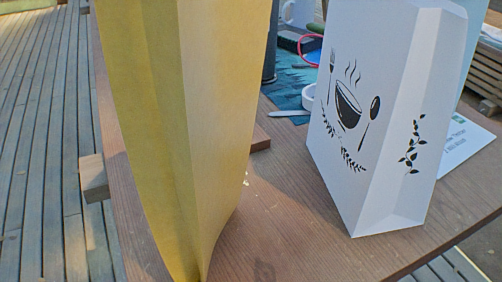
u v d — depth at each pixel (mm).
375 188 374
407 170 375
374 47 336
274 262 390
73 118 2023
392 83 310
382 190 381
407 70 290
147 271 372
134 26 174
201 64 216
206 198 268
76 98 2234
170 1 154
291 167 529
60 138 1852
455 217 445
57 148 1777
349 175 419
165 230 279
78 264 1207
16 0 4096
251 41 283
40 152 1741
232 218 443
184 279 326
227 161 327
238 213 451
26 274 1142
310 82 761
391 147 342
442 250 424
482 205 463
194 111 206
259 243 412
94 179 539
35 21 3802
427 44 280
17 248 1231
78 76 2504
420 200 405
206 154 255
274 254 399
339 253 401
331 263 389
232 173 353
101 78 761
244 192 482
